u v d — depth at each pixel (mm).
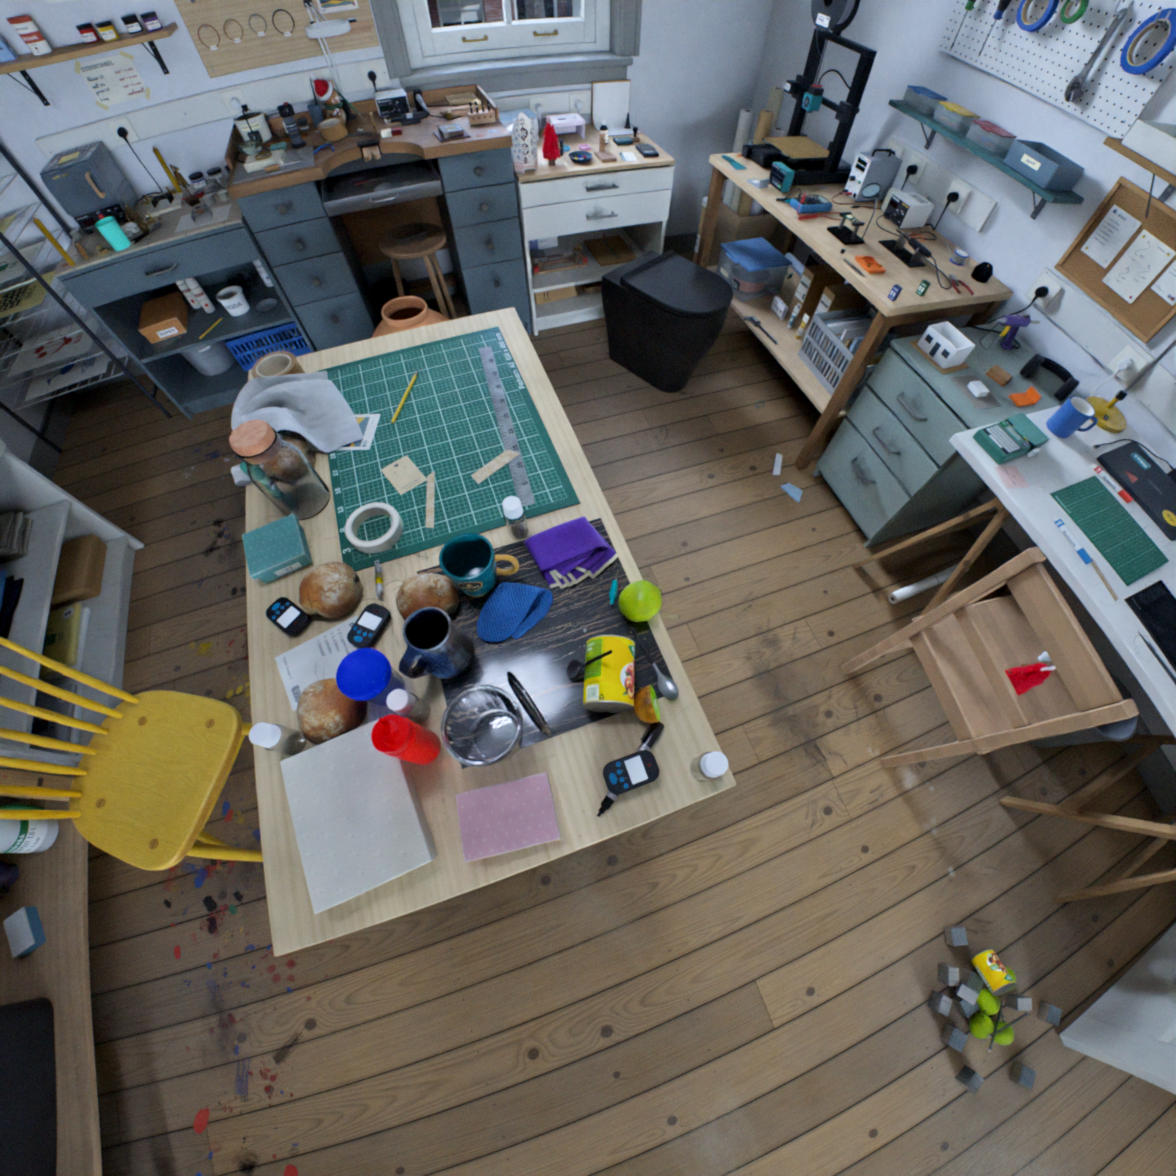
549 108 1974
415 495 876
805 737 1544
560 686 720
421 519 852
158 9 1272
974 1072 1074
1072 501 1090
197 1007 1158
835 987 1222
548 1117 1084
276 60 1520
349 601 746
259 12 1378
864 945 1269
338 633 751
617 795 640
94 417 2190
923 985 1217
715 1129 1072
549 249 2425
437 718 695
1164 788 1395
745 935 1286
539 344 2428
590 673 667
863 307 1839
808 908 1316
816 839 1403
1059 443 1188
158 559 1811
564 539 818
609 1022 1188
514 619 757
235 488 1977
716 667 1651
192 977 1191
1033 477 1125
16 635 1273
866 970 1240
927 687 1626
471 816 605
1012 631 1241
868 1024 1177
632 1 1705
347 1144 1035
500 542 836
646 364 2196
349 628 755
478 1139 1056
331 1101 1079
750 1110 1091
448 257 2459
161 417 2181
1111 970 1201
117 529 1712
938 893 1328
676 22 1821
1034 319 1430
